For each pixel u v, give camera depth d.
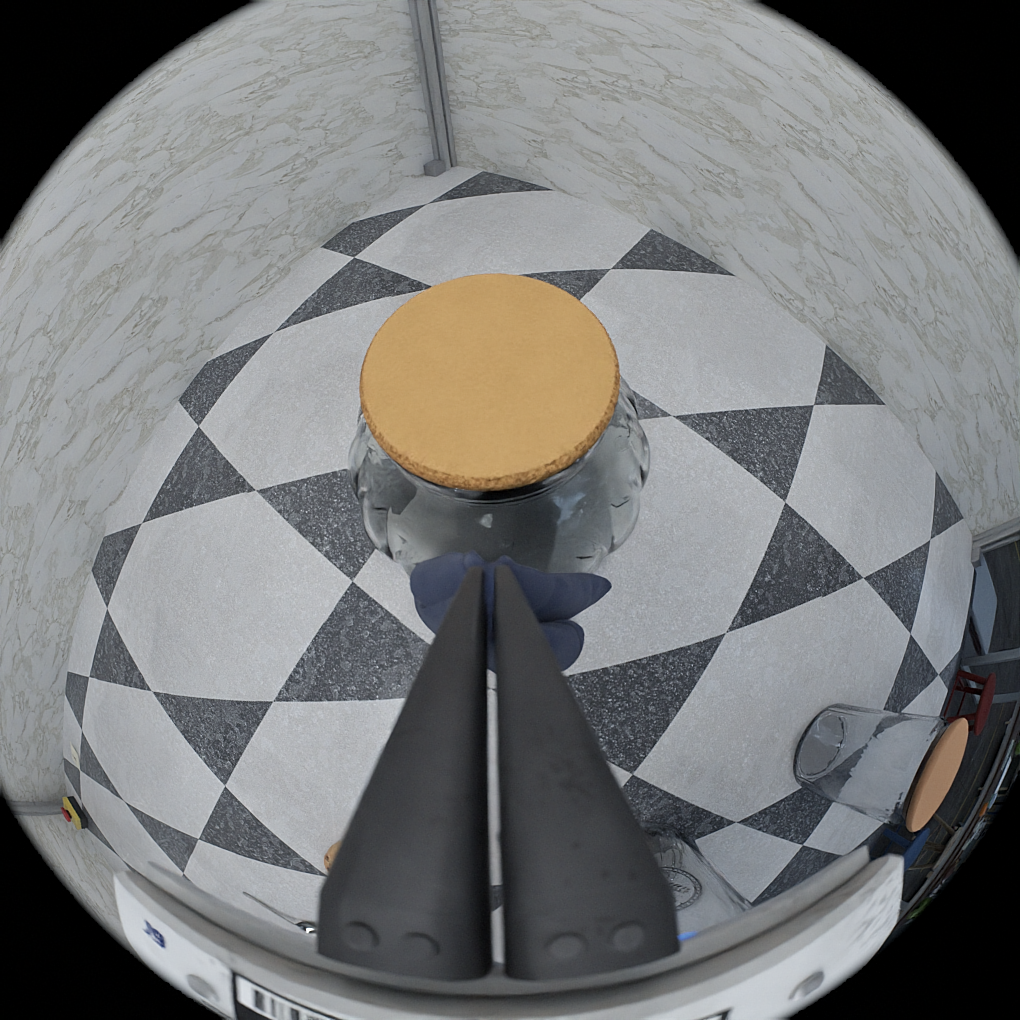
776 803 0.285
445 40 0.231
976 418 0.226
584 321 0.201
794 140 0.183
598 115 0.319
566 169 0.447
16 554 0.192
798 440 0.384
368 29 0.154
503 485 0.185
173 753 0.310
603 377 0.192
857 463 0.376
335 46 0.160
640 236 0.467
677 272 0.447
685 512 0.368
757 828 0.278
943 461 0.342
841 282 0.316
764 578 0.349
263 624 0.352
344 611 0.355
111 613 0.354
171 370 0.387
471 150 0.484
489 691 0.335
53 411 0.213
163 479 0.398
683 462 0.380
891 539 0.350
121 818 0.259
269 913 0.248
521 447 0.184
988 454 0.227
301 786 0.310
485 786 0.056
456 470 0.182
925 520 0.352
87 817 0.229
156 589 0.362
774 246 0.356
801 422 0.390
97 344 0.242
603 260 0.451
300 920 0.251
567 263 0.450
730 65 0.127
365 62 0.224
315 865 0.282
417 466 0.184
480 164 0.511
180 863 0.254
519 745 0.055
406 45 0.226
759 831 0.277
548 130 0.383
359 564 0.365
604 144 0.367
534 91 0.314
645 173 0.382
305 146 0.308
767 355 0.413
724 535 0.361
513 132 0.412
